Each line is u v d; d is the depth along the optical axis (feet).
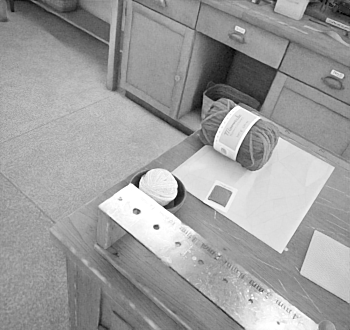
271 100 5.990
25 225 5.472
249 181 2.533
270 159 2.766
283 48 5.469
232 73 8.389
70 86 8.515
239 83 8.393
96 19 10.218
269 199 2.435
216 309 1.733
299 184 2.606
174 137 7.764
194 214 2.217
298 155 2.871
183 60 6.771
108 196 2.202
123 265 1.819
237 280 1.527
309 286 1.978
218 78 8.178
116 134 7.488
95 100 8.269
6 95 7.809
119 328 2.197
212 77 7.895
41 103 7.820
